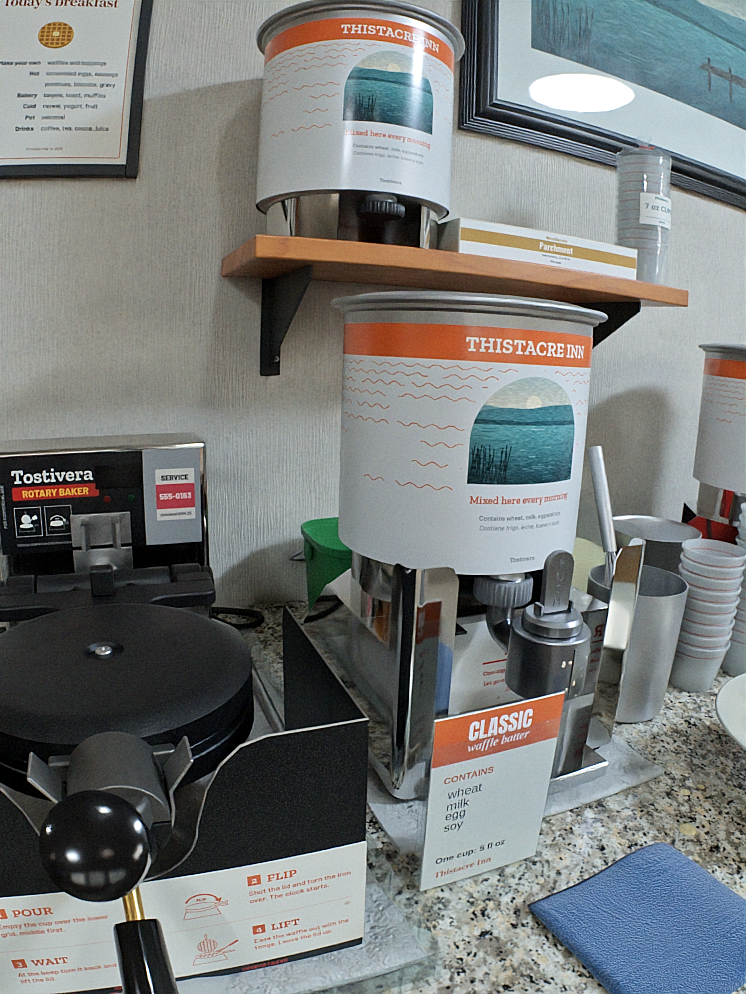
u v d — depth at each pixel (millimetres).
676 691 751
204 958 342
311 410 944
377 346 543
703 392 1026
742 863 459
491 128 919
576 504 602
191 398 874
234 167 816
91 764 310
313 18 611
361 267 727
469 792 436
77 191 746
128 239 789
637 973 357
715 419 984
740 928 373
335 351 936
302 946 368
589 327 560
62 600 522
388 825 515
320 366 933
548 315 509
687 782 574
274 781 332
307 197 674
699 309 1187
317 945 373
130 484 633
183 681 394
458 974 372
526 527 554
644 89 1014
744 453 943
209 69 766
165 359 847
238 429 909
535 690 508
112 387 829
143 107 748
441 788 425
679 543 805
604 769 577
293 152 656
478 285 871
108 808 158
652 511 1254
